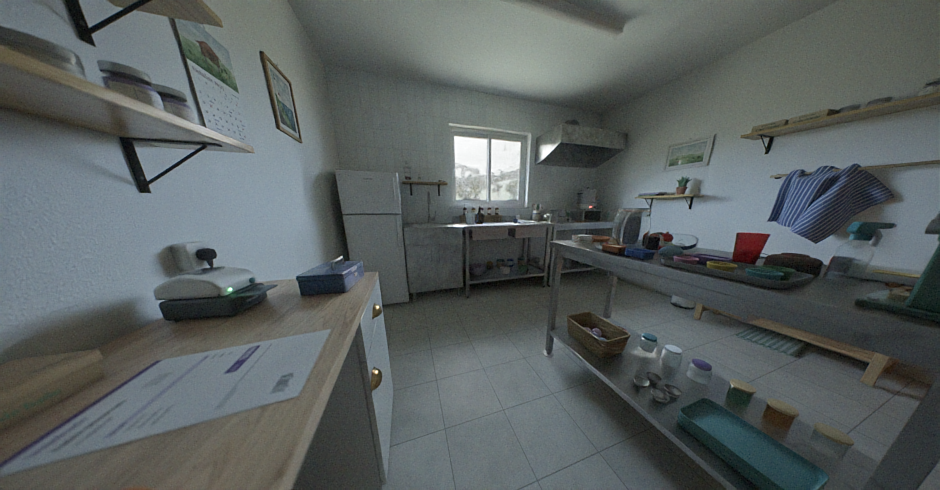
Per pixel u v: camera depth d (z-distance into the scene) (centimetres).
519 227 256.1
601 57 206.6
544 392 127.4
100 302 48.2
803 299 50.8
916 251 133.8
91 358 36.3
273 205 114.0
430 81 245.1
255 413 31.1
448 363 151.4
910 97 131.9
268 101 117.5
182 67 71.4
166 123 45.4
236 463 25.0
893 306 44.0
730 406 94.5
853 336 47.4
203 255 67.4
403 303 247.2
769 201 186.2
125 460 25.3
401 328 195.7
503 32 177.0
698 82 223.6
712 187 220.0
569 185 342.6
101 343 47.8
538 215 316.2
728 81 203.4
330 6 153.9
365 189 201.6
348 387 64.6
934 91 121.1
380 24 169.1
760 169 189.5
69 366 34.0
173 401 32.9
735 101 200.2
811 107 163.7
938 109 125.3
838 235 157.6
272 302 67.8
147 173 59.1
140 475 23.9
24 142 40.2
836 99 154.1
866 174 144.3
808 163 166.9
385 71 227.1
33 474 24.0
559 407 117.8
